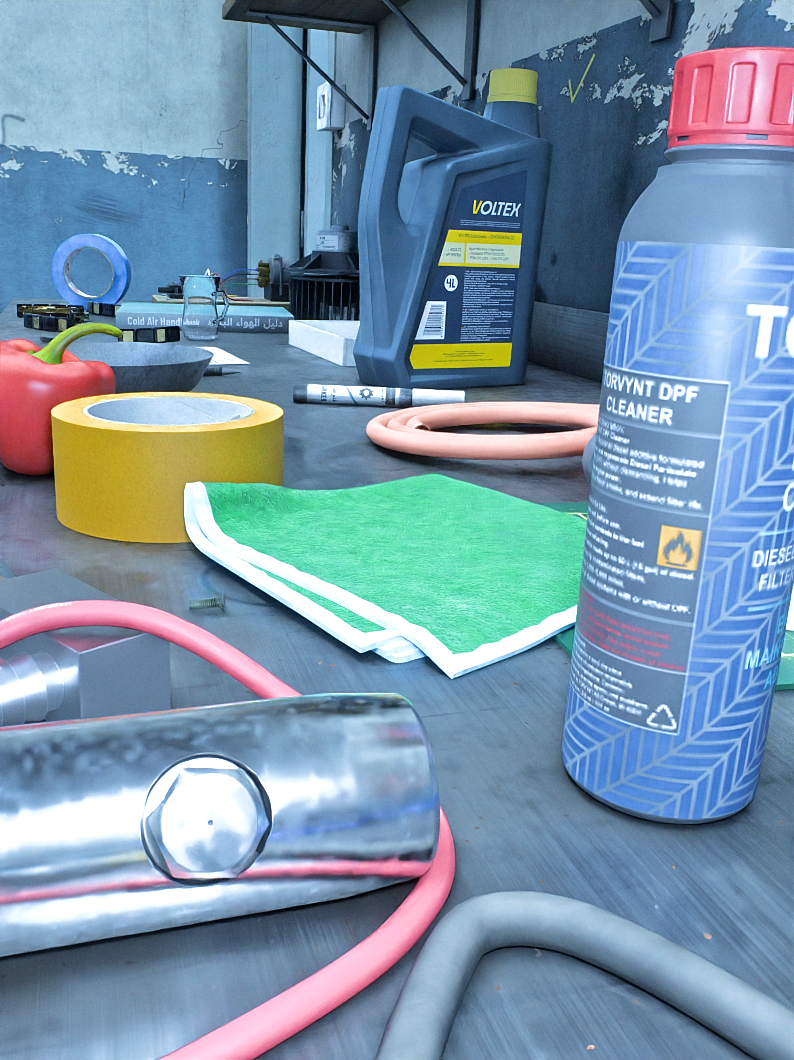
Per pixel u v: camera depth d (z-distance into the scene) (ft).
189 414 1.663
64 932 0.569
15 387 1.636
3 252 9.564
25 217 9.534
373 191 2.746
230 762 0.607
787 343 0.660
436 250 2.847
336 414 2.489
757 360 0.660
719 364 0.664
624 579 0.735
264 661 1.039
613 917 0.614
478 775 0.835
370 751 0.625
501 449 1.885
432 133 2.791
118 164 9.647
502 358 3.080
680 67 0.678
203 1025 0.559
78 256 9.780
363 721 0.640
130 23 9.323
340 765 0.613
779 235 0.639
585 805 0.798
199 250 10.113
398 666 1.041
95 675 0.841
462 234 2.879
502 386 3.105
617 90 3.191
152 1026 0.556
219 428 1.407
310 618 1.112
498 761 0.860
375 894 0.678
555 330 3.577
